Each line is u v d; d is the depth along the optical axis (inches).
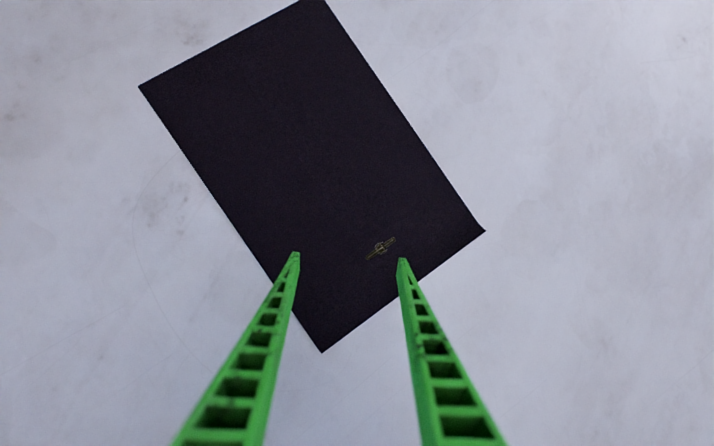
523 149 11.69
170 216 9.92
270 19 10.85
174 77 10.26
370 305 10.39
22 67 9.76
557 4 12.45
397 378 10.36
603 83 12.39
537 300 11.23
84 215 9.61
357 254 10.48
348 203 10.62
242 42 10.64
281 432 9.77
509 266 11.21
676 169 12.46
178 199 9.99
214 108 10.35
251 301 10.00
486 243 11.18
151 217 9.84
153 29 10.37
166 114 10.14
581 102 12.19
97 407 9.19
